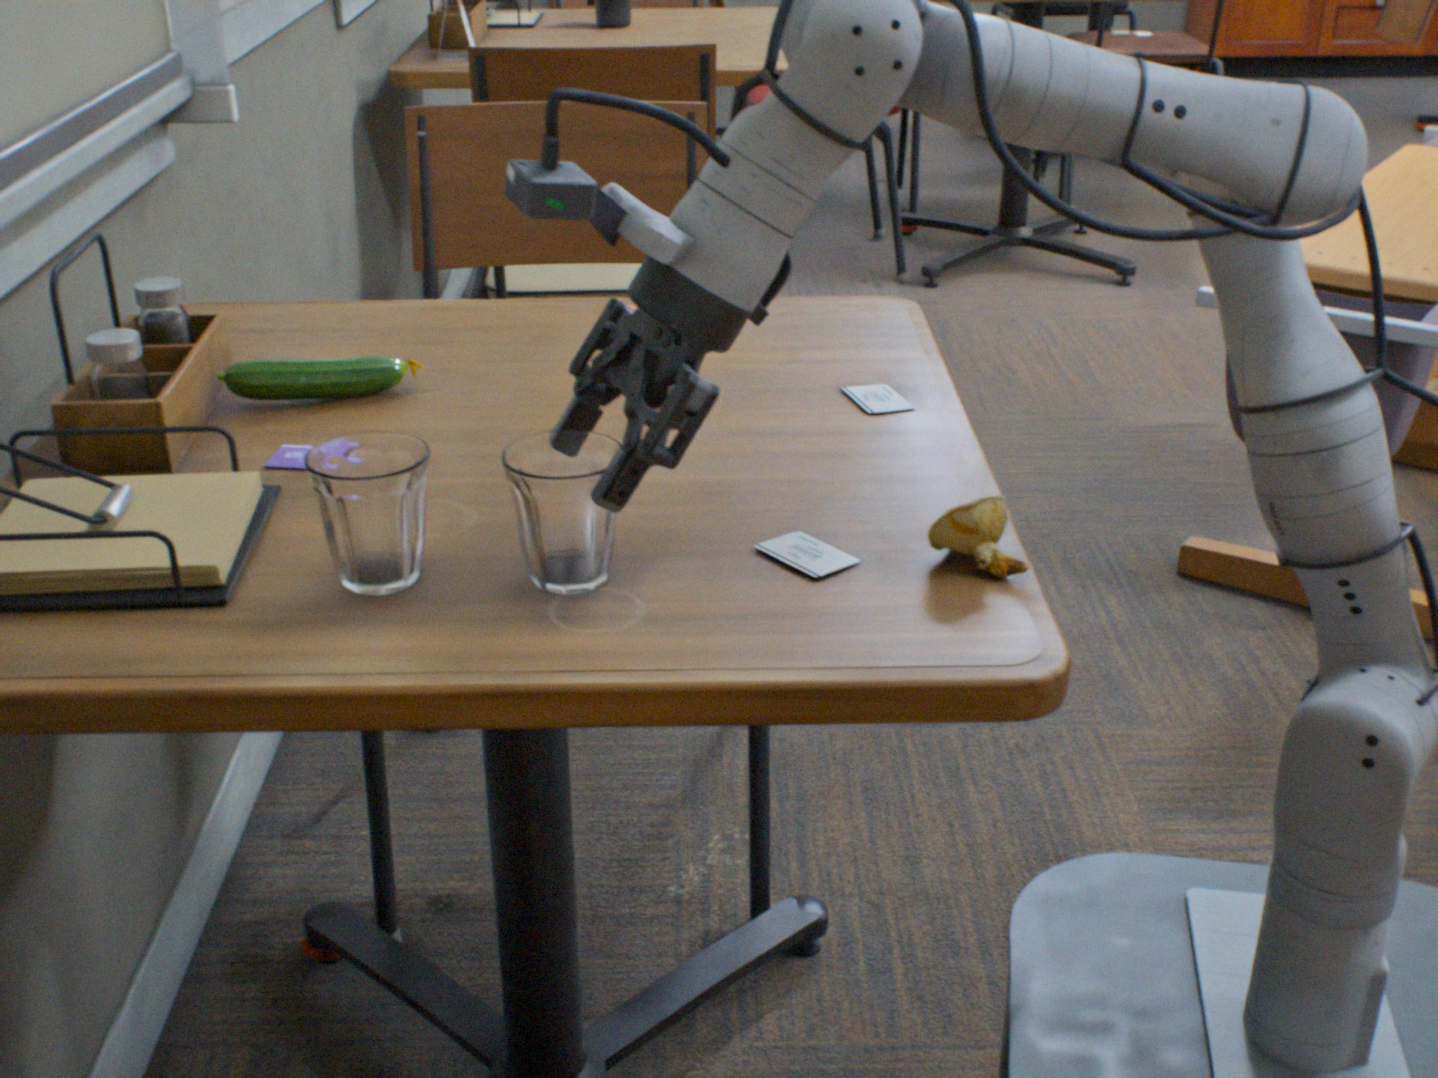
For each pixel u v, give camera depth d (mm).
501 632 1003
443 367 1439
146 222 1746
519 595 1047
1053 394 3471
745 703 953
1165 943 1412
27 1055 1411
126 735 1666
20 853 1401
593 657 974
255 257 2184
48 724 951
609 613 1024
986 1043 1723
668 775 2179
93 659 975
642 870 1993
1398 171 2823
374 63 3033
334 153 2680
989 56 964
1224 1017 1315
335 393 1356
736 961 1742
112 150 1508
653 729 2282
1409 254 2355
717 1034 1737
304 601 1041
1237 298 1114
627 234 946
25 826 1412
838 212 4863
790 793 2140
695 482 1209
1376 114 6150
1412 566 2730
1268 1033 1269
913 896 1945
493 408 1348
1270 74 6846
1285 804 1192
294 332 1529
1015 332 3845
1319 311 1119
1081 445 3214
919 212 4859
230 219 2066
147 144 1710
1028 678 953
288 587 1058
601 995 1792
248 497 1135
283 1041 1730
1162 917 1444
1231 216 1003
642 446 972
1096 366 3629
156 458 1216
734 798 2130
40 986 1440
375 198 3028
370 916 1916
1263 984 1263
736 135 967
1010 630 1002
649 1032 1649
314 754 2228
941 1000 1783
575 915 1486
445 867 2000
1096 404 3417
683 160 1979
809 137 951
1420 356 2128
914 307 1593
